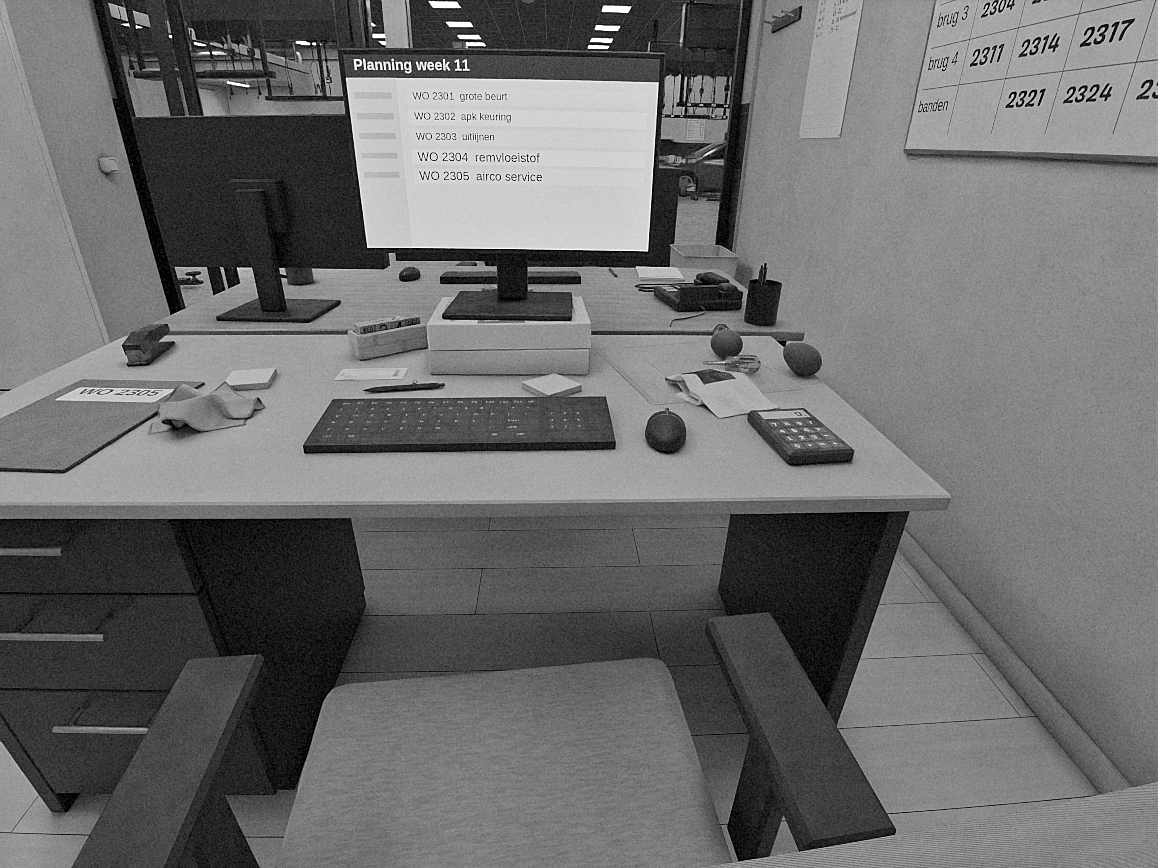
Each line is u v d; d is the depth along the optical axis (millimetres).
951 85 1540
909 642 1478
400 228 1044
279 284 1408
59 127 2639
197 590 812
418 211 1032
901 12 1776
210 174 1342
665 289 1642
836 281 2249
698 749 1205
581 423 868
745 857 591
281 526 1072
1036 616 1296
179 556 780
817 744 480
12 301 1942
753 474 776
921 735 1235
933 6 1620
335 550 1342
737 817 610
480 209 1032
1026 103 1287
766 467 794
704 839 581
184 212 1383
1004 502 1398
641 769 649
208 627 839
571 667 782
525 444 821
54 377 1048
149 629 837
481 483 743
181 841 400
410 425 851
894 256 1857
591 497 718
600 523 1935
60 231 2143
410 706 717
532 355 1077
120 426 856
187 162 1331
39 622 823
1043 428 1280
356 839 573
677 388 1047
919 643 1475
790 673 547
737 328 1410
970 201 1502
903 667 1405
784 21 2666
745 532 1413
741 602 1442
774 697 522
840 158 2198
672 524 1938
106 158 2900
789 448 803
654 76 941
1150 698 1024
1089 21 1114
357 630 1485
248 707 516
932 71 1617
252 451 807
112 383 1010
